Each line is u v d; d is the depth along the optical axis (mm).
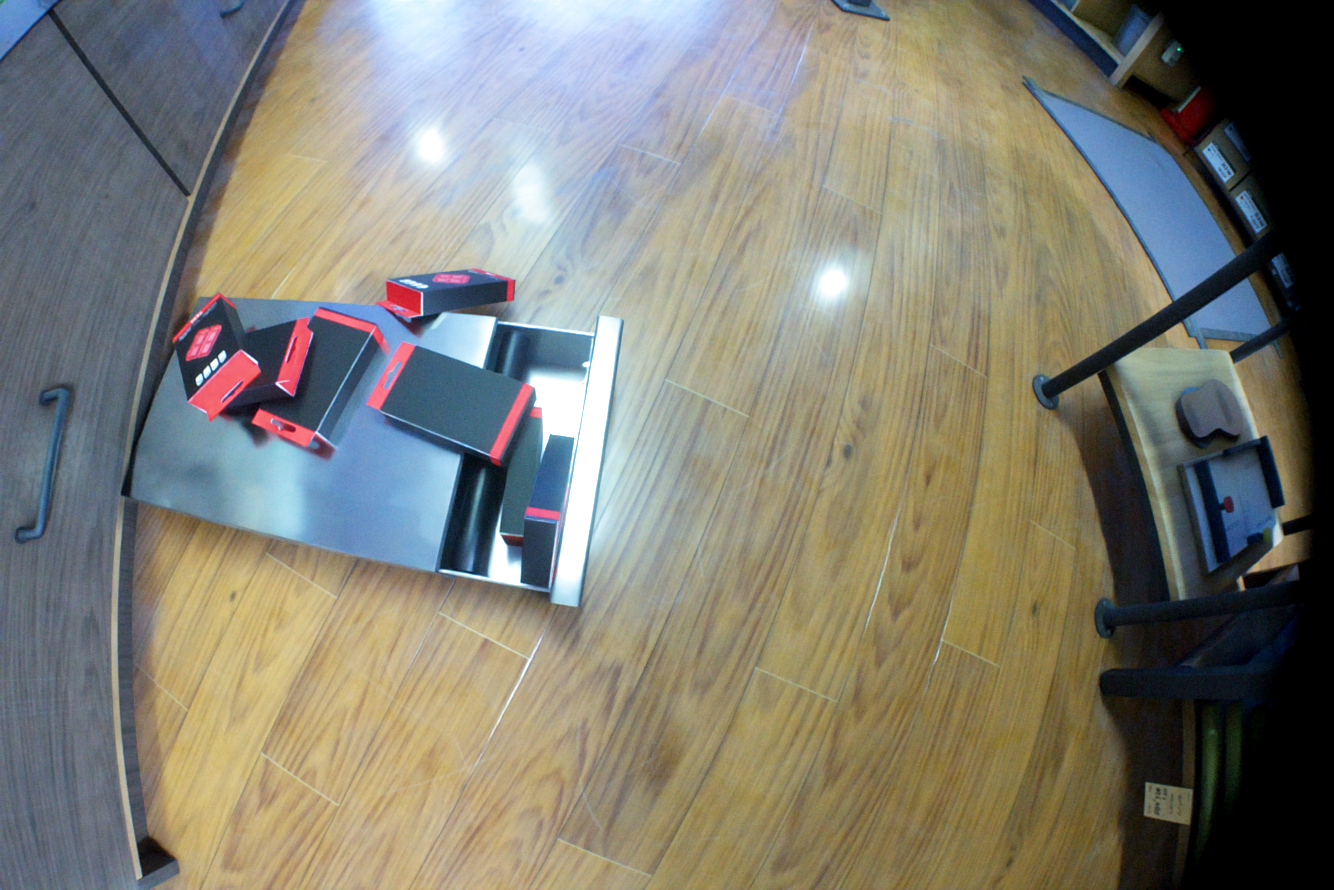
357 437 444
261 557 489
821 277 576
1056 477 489
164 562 489
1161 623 416
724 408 525
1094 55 921
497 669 454
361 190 640
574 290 573
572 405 525
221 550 492
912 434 511
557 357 527
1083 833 347
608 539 487
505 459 421
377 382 459
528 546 366
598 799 415
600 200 617
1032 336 551
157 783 413
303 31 826
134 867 325
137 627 466
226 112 635
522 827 408
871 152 656
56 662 308
